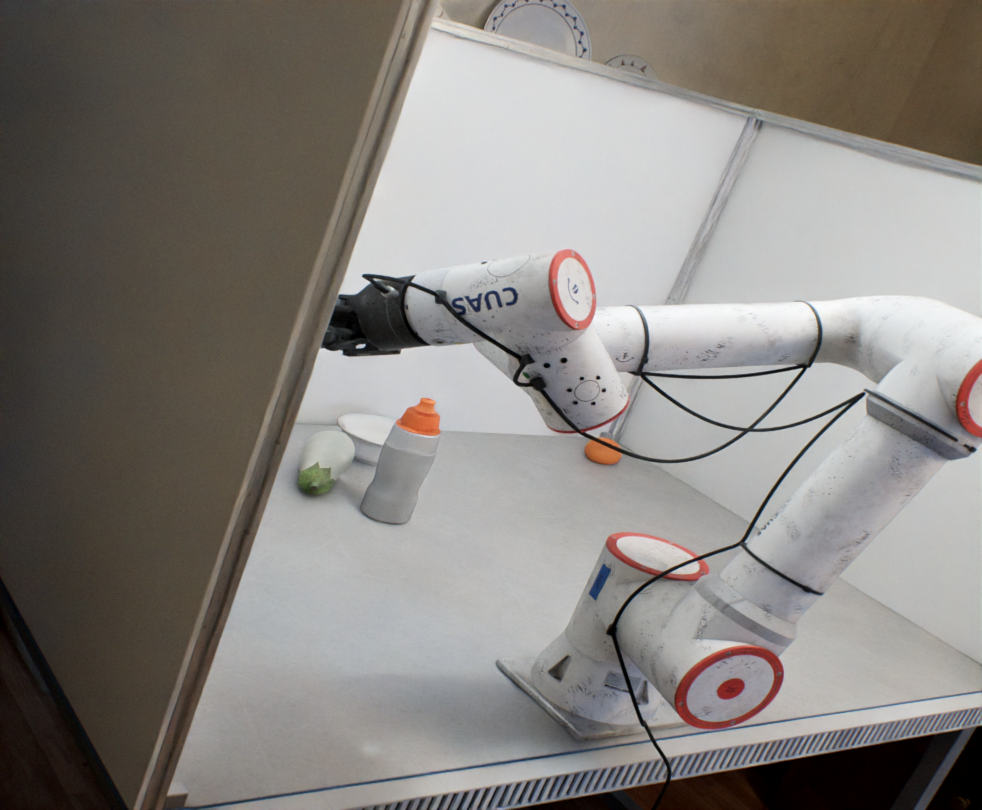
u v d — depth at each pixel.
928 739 2.523
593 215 2.196
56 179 1.296
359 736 1.232
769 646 1.217
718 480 2.285
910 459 1.180
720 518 2.201
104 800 2.270
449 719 1.307
